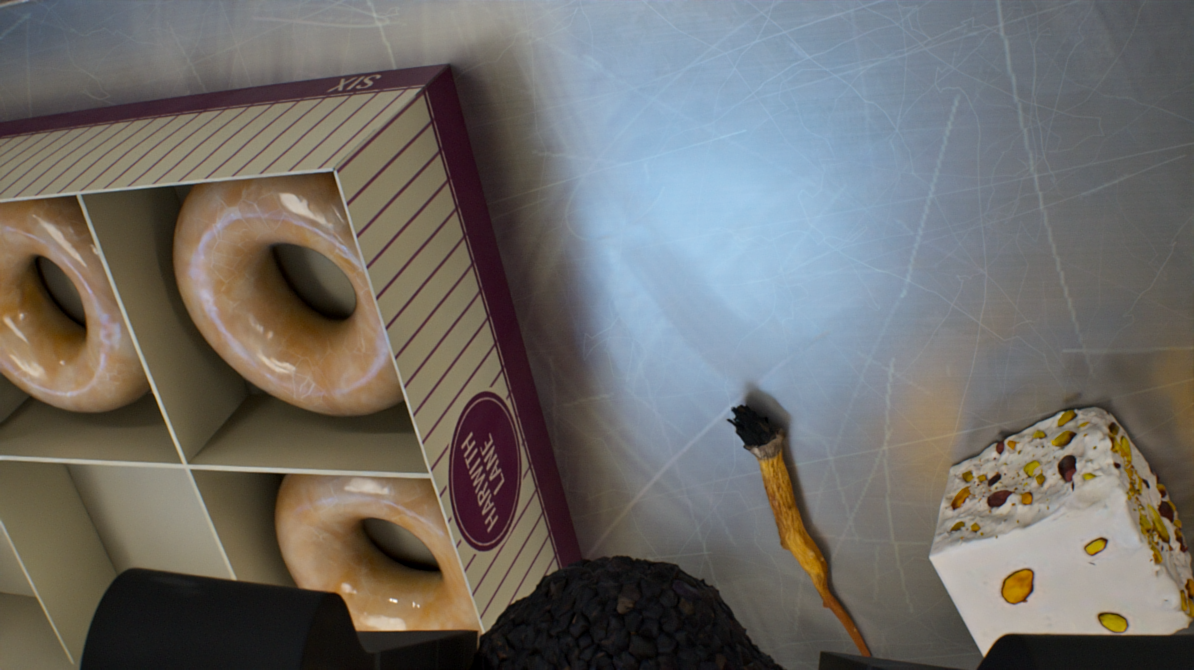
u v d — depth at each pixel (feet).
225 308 1.356
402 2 1.234
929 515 1.338
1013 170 1.132
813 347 1.283
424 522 1.415
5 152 1.345
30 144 1.347
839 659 0.580
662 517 1.447
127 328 1.415
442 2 1.222
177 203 1.419
